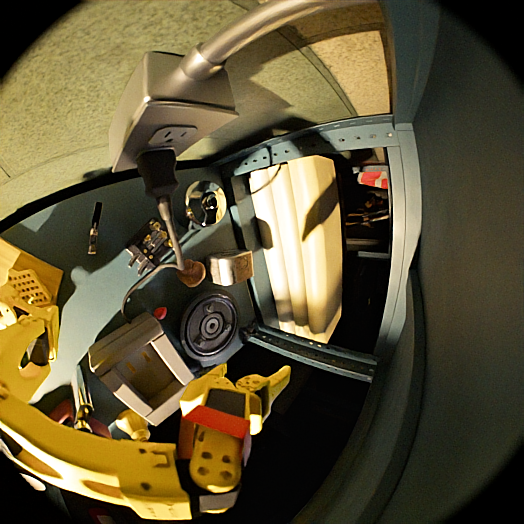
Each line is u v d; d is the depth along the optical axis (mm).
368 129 192
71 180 156
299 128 270
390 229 955
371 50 54
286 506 1661
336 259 500
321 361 411
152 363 265
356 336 2675
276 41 59
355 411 970
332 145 237
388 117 149
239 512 972
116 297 248
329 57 74
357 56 66
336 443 3242
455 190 72
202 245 387
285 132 288
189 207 291
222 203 342
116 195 231
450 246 91
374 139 195
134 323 252
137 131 78
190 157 326
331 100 158
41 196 126
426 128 98
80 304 195
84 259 200
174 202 309
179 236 341
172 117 79
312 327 504
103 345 200
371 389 294
